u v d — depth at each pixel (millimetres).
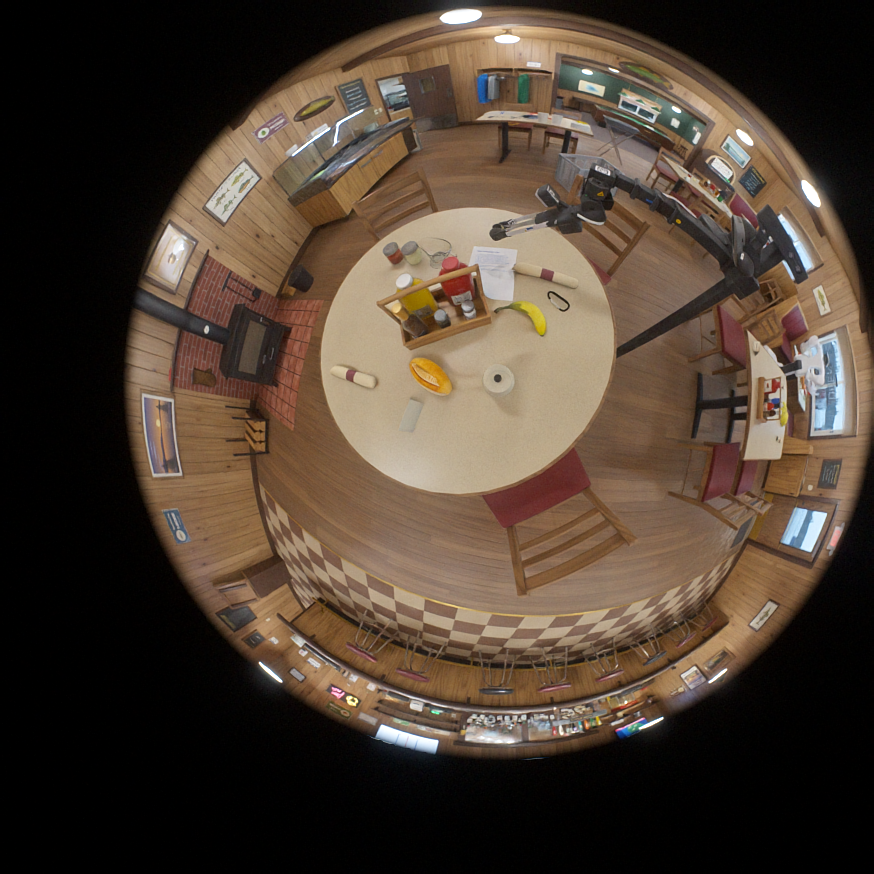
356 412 628
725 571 927
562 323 650
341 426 623
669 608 976
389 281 681
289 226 1140
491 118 961
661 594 1069
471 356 642
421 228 710
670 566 1141
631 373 1392
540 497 870
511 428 617
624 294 1464
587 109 2371
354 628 851
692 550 1144
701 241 277
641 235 673
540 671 735
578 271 672
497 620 1136
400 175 1748
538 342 644
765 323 1256
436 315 569
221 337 591
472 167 1709
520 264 645
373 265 694
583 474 878
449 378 636
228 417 891
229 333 698
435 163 1759
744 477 801
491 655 997
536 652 998
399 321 583
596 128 2143
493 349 643
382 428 621
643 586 1127
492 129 1960
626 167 1780
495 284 668
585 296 661
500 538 1273
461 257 684
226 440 774
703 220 261
